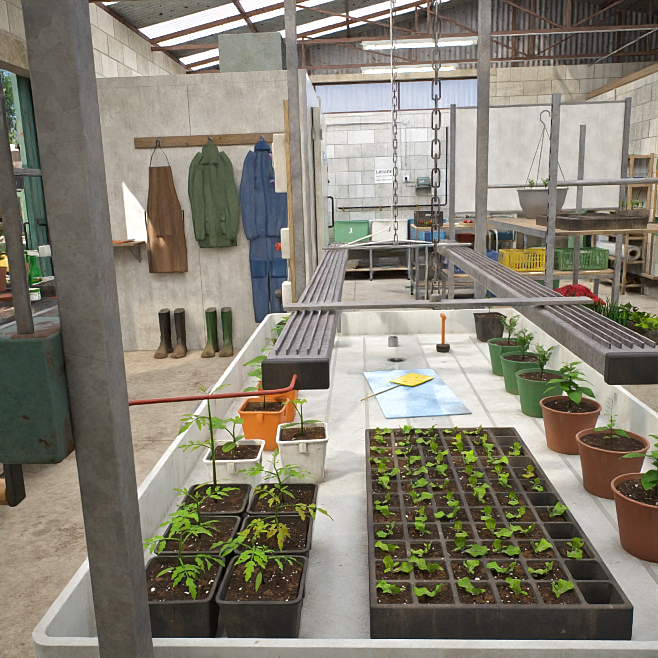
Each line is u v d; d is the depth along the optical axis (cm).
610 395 135.7
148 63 716.4
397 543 82.6
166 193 525.0
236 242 530.7
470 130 515.1
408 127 964.5
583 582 72.8
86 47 46.0
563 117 509.6
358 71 963.2
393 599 71.2
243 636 67.9
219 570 72.1
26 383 47.1
